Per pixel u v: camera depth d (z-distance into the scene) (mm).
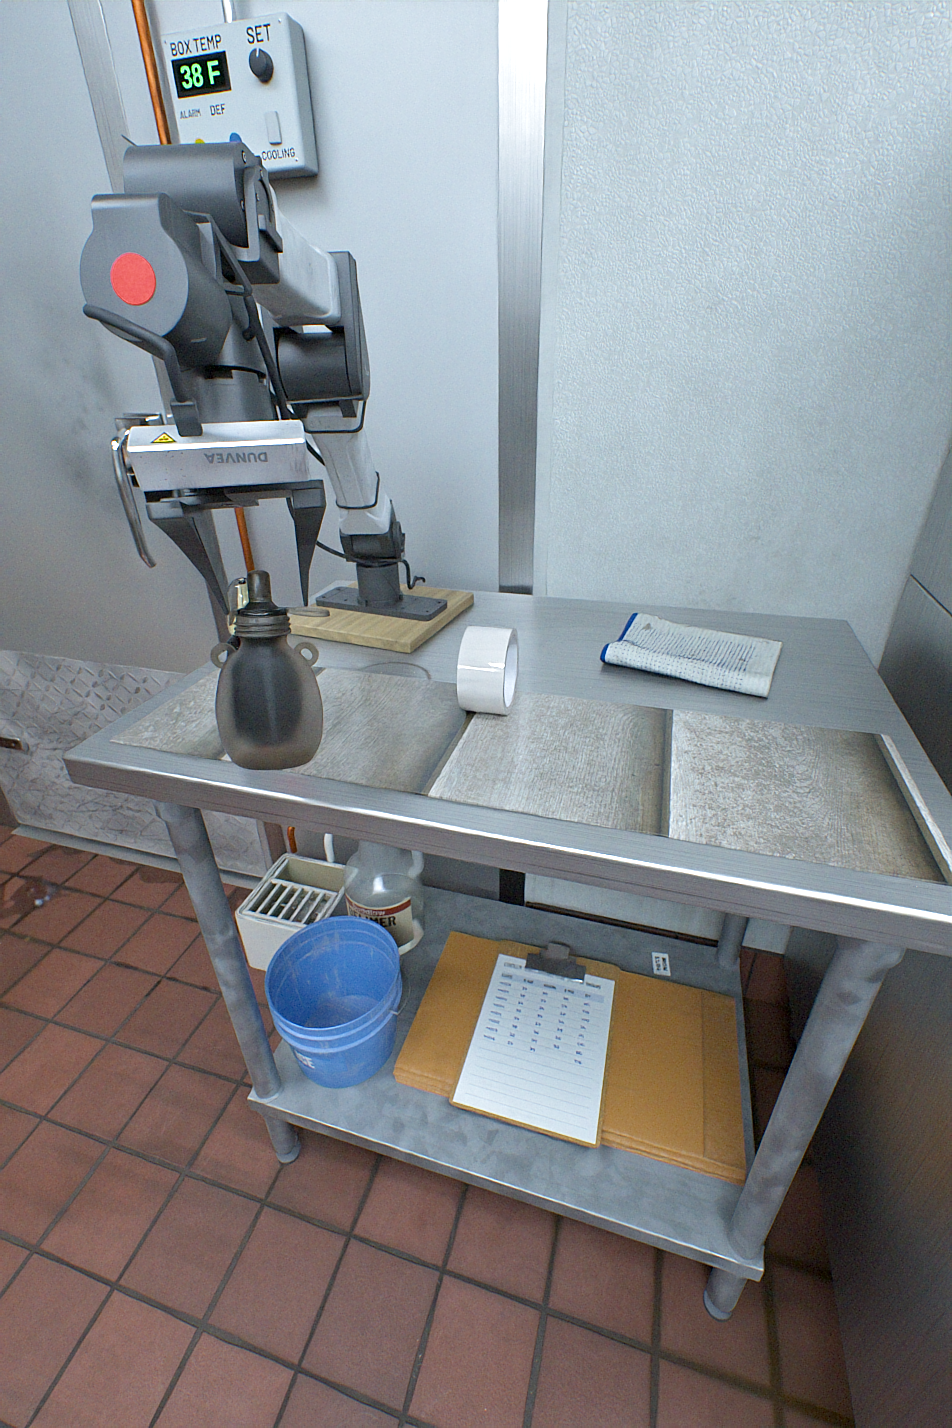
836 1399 830
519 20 734
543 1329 896
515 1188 879
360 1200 1038
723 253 784
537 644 857
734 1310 910
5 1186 1066
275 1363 871
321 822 568
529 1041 1028
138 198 310
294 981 1064
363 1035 938
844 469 855
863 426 827
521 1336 890
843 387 813
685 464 909
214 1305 926
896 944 451
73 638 1449
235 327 388
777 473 881
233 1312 918
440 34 764
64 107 924
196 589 1277
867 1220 743
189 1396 844
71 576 1360
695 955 1213
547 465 963
